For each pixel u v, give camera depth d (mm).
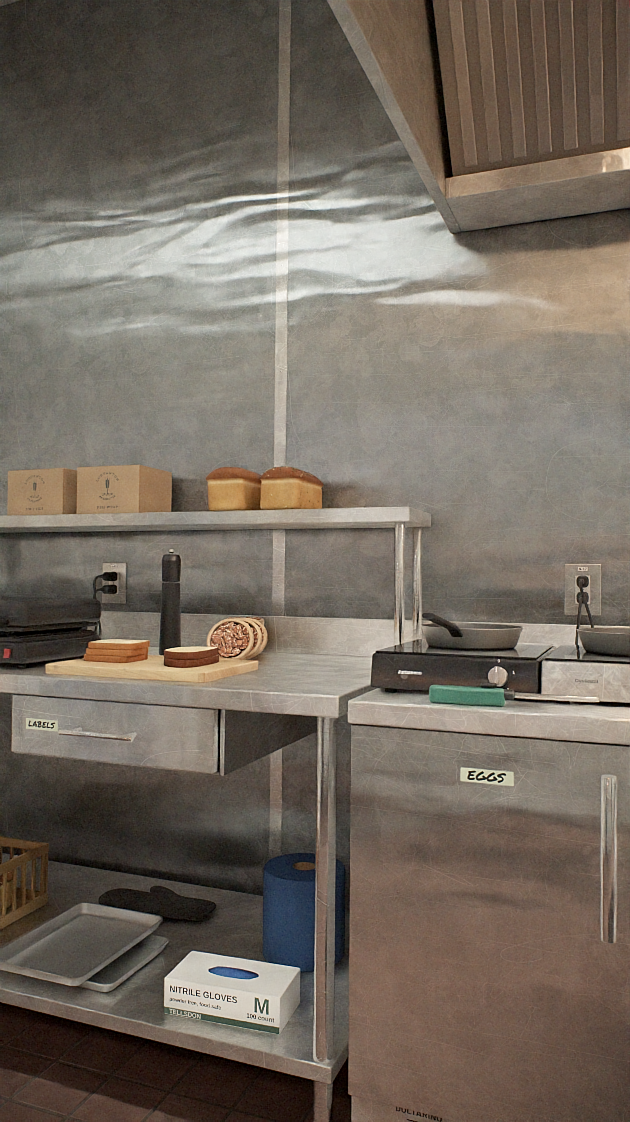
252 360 2335
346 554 2216
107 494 2227
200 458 2387
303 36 2306
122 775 2453
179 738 1570
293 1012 1640
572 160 1833
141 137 2493
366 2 1369
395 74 1534
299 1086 1808
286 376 2294
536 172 1861
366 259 2219
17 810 2590
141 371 2469
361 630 2169
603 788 1205
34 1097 1760
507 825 1311
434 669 1463
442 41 1795
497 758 1319
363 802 1398
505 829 1312
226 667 1701
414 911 1361
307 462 2265
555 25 1719
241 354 2348
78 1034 2003
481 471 2090
